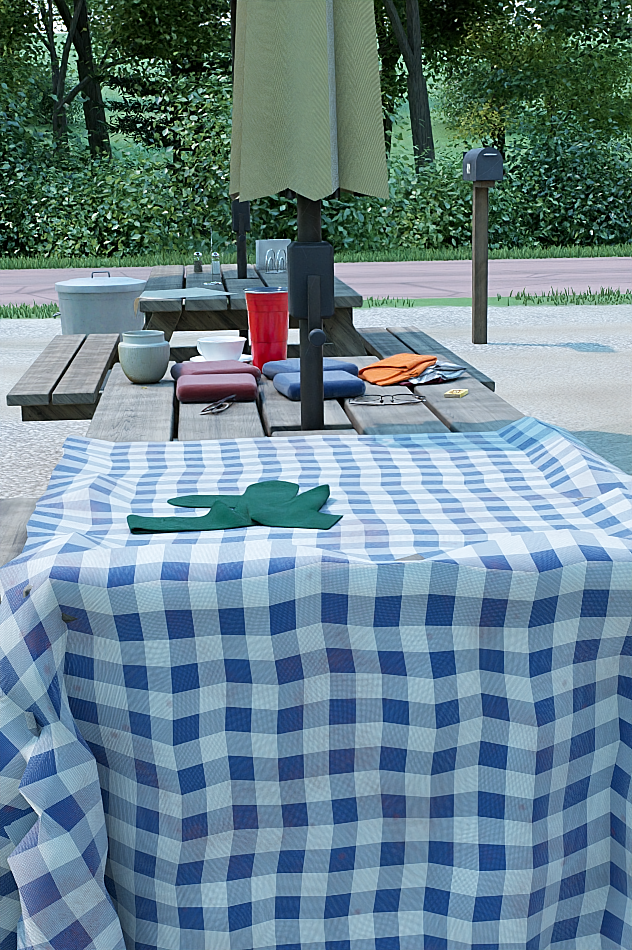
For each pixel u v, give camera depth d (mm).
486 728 1569
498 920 1585
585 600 1539
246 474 2027
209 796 1544
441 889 1593
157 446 2239
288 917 1583
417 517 1763
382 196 2221
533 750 1552
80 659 1528
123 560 1518
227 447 2224
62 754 1483
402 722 1543
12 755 1512
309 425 2380
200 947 1583
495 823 1579
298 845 1565
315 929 1587
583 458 1961
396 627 1530
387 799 1561
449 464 2073
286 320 3008
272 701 1529
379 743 1547
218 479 1997
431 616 1530
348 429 2369
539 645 1542
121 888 1608
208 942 1580
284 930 1583
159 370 2896
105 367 5501
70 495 1846
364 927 1591
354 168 2219
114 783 1573
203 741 1529
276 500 1845
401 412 2525
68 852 1478
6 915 1574
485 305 9707
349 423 2436
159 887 1573
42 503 1831
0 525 3035
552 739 1567
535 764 1553
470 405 2588
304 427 2386
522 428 2251
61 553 1538
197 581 1487
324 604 1515
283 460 2121
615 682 1597
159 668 1506
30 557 1555
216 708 1527
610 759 1625
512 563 1522
